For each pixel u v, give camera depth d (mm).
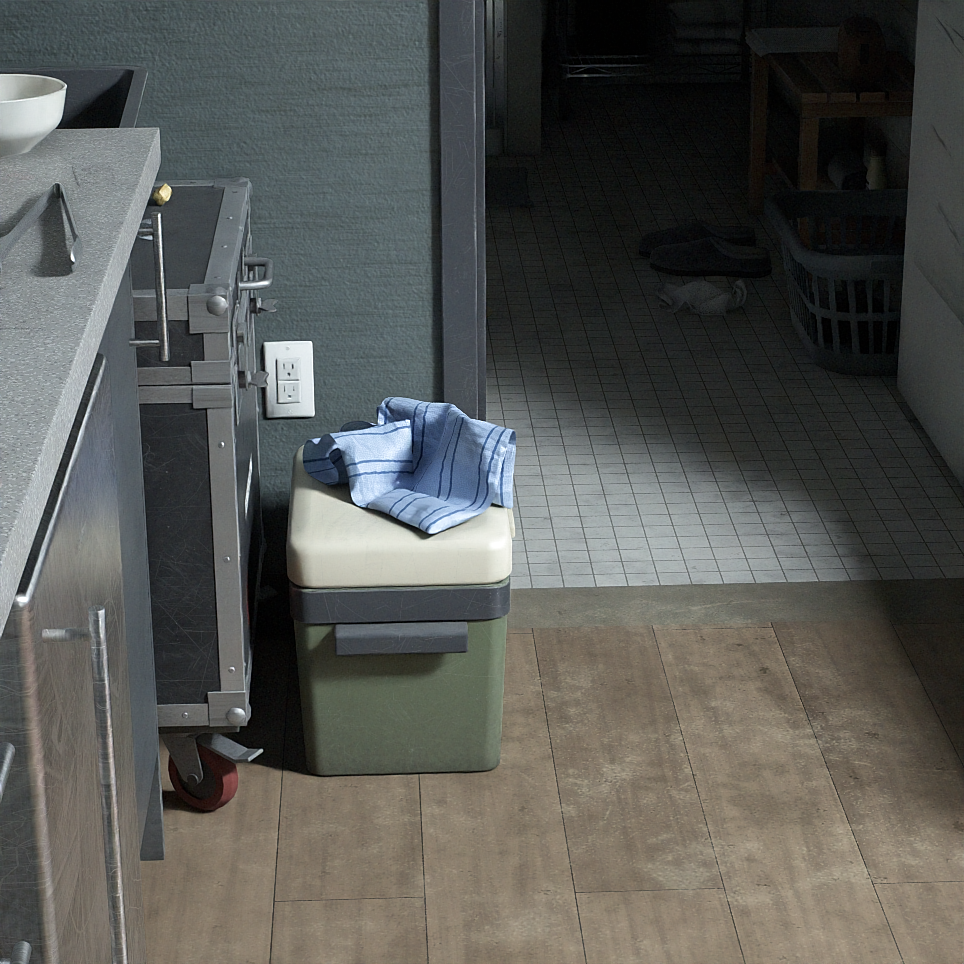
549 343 4955
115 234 2248
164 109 3325
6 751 1503
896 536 3960
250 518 3230
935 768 3196
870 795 3126
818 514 4054
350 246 3405
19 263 2156
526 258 5565
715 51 7019
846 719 3333
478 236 3472
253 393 3378
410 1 3289
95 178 2455
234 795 3084
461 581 3074
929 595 3733
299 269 3414
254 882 2928
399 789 3149
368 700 3138
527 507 4091
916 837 3023
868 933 2811
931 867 2953
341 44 3305
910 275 4498
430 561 3061
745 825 3054
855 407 4568
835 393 4646
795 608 3690
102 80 3205
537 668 3493
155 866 2965
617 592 3751
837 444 4376
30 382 1839
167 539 2911
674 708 3368
